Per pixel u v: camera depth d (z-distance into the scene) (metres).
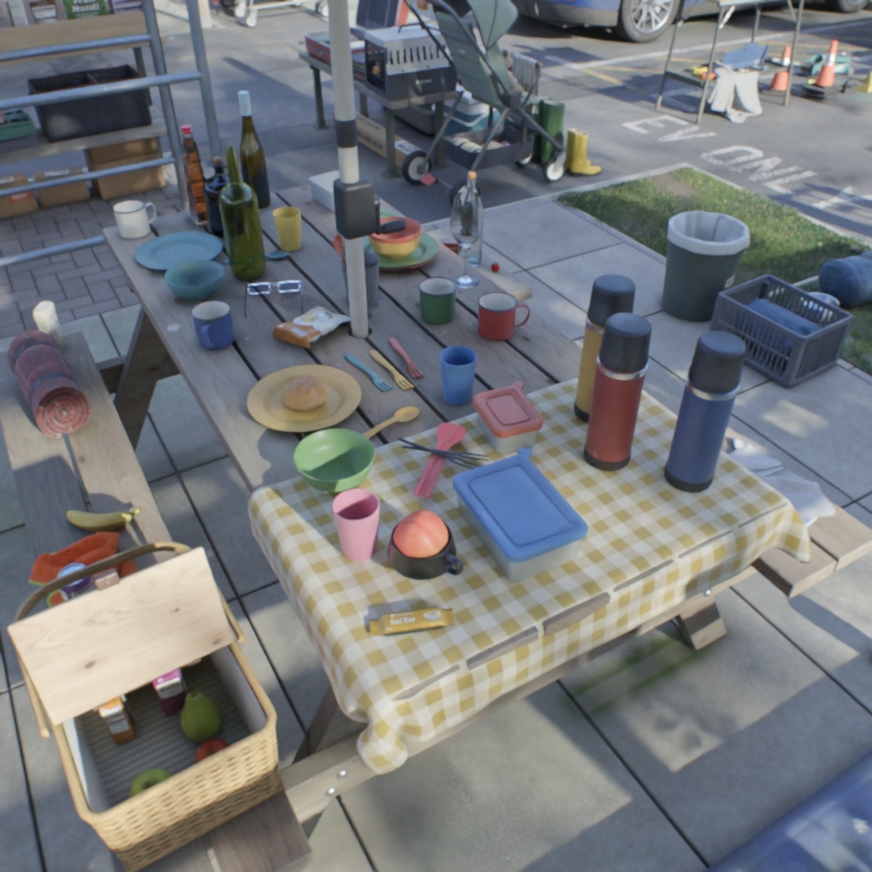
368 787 1.778
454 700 1.166
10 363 2.168
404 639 1.178
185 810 1.180
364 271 1.762
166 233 2.283
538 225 4.096
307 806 1.410
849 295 3.348
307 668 2.024
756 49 5.560
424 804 1.747
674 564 1.301
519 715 1.917
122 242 2.240
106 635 1.168
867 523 2.413
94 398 2.169
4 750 1.847
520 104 4.153
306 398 1.583
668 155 4.895
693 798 1.752
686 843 1.678
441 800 1.754
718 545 1.337
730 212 4.210
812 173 4.662
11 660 2.043
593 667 2.022
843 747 1.841
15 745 1.857
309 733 1.429
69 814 1.728
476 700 1.191
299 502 1.407
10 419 2.098
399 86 4.253
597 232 4.028
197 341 1.827
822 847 1.563
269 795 1.292
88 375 2.256
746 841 1.660
